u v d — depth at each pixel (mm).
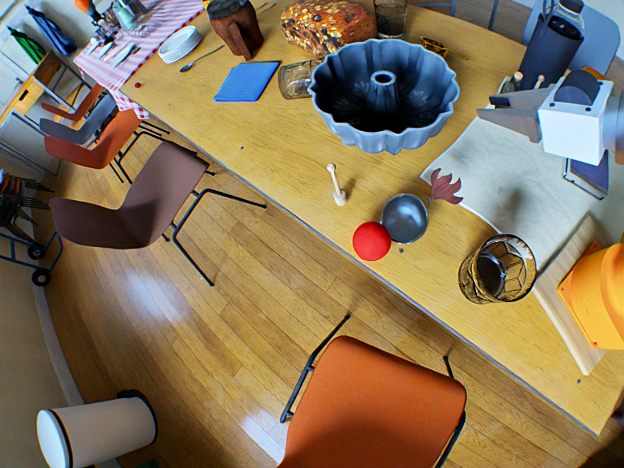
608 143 147
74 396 1201
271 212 1307
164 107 679
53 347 1357
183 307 1261
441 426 509
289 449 572
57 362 1291
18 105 1294
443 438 497
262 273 1218
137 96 767
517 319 320
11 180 1514
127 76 849
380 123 451
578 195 340
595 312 234
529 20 618
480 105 441
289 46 627
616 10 805
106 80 927
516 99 253
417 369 581
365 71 488
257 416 1012
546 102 187
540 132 207
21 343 1109
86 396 1237
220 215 1377
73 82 2139
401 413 546
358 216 429
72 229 646
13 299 1285
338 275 1135
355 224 426
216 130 576
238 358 1116
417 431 520
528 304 321
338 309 1090
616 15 837
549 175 366
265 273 1214
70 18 1626
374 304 1062
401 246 398
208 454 987
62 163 2268
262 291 1190
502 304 333
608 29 409
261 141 529
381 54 450
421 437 512
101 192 1778
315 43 532
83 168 2022
